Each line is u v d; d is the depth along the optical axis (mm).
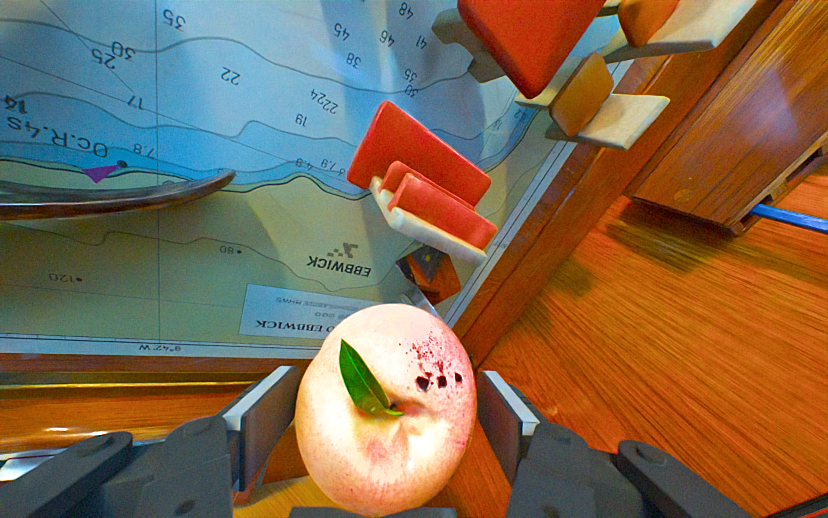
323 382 91
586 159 221
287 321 220
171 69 118
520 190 218
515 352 330
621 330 238
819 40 155
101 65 111
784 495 153
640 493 55
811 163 161
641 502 55
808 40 159
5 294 147
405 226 88
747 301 180
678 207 195
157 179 139
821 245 160
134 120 123
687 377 197
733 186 173
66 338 171
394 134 110
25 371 175
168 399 228
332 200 174
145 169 135
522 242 255
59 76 109
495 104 171
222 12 113
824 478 144
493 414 90
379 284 228
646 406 213
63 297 157
